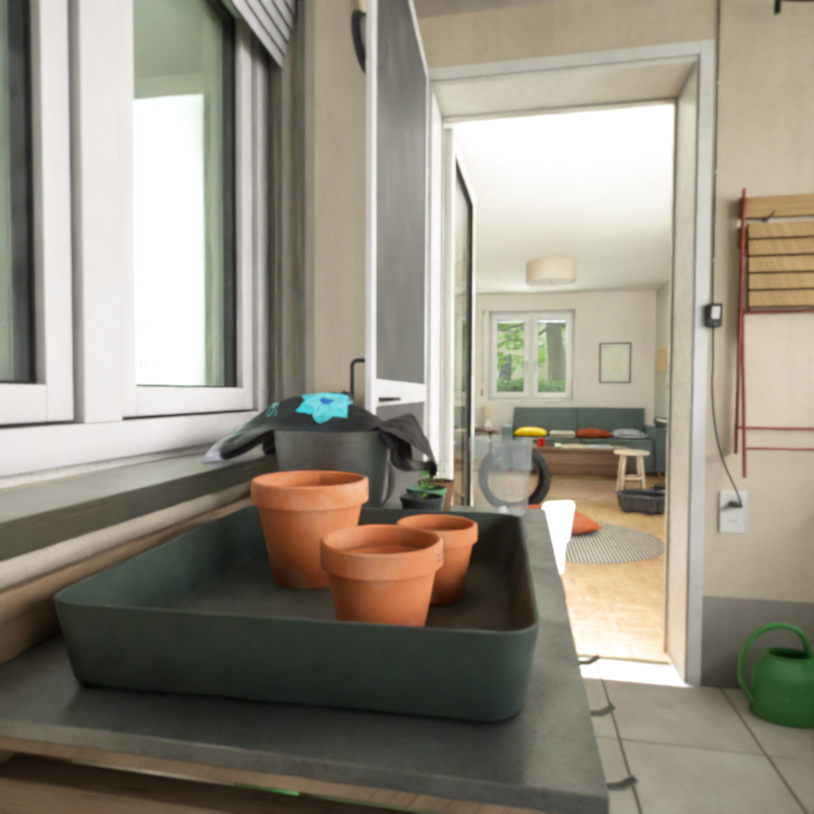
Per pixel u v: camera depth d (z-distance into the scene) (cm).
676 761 164.0
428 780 35.4
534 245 554.7
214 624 42.5
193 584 65.8
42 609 53.2
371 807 41.0
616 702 195.3
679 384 217.5
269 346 147.5
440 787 35.2
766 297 194.5
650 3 203.4
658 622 263.5
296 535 65.9
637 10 204.3
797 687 179.8
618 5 205.4
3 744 41.4
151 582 58.5
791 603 200.8
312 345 145.3
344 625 40.8
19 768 45.0
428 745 38.3
